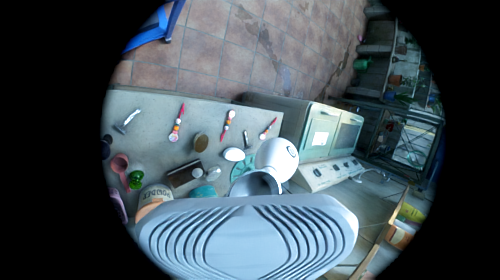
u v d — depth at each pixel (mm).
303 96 1902
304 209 57
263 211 55
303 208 57
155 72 934
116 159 385
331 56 1993
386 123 1781
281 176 307
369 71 2423
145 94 395
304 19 1529
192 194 554
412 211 691
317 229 51
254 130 676
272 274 50
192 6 917
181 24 924
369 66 2418
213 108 535
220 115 559
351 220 54
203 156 568
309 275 52
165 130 459
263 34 1319
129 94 368
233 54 1223
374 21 2276
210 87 1200
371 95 2160
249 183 248
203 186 596
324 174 916
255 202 60
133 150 415
